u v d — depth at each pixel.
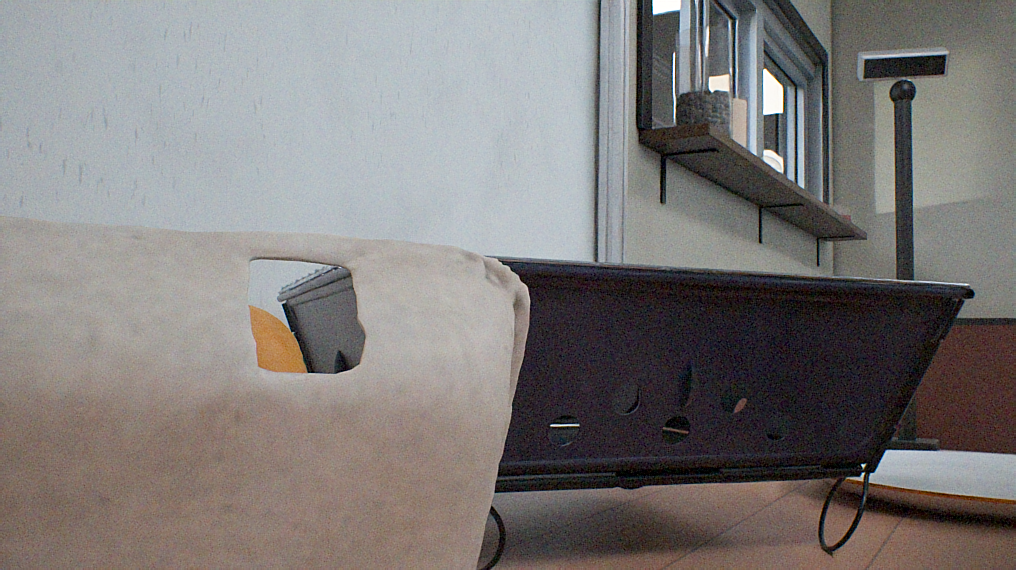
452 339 0.157
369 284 0.162
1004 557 0.453
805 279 0.435
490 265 0.182
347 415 0.147
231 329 0.142
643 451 0.404
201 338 0.139
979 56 3.682
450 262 0.173
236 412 0.140
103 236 0.151
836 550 0.462
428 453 0.155
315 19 0.711
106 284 0.141
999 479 0.680
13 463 0.131
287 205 0.670
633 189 2.017
